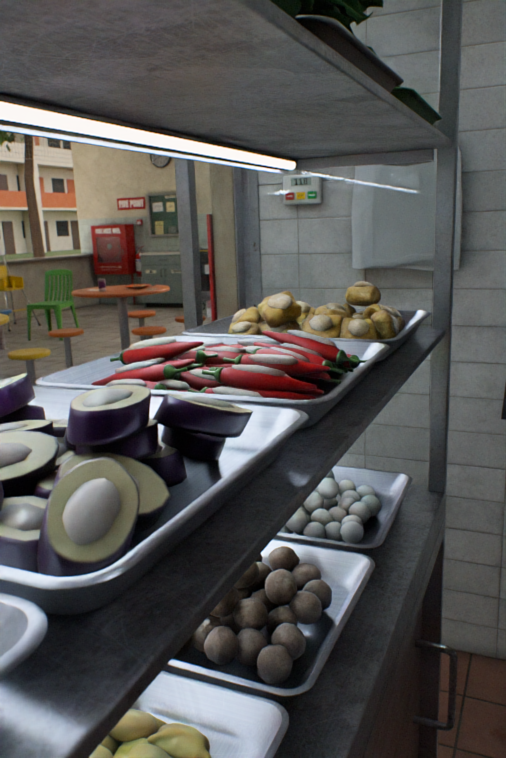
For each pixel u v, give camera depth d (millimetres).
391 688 687
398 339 725
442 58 878
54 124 503
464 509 1906
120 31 318
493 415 1813
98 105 503
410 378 1881
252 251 1980
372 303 902
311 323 781
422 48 1676
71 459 353
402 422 1920
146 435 386
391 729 878
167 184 10877
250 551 328
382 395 606
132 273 11361
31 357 4687
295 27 341
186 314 1122
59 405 542
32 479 367
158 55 365
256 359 601
